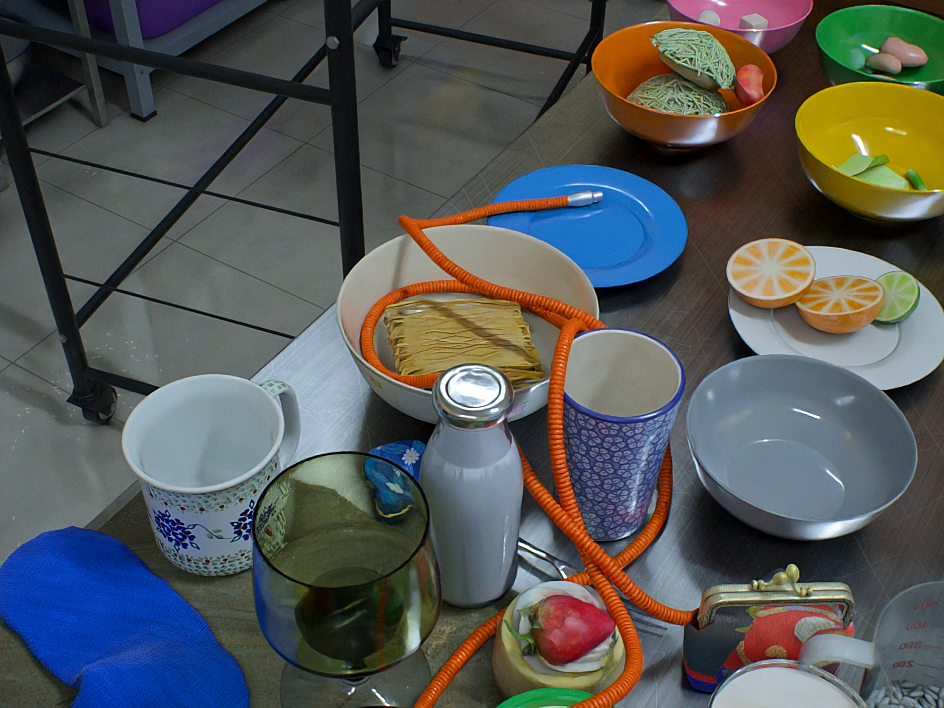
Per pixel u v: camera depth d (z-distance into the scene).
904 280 0.956
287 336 1.655
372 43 2.876
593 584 0.718
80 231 2.336
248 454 0.816
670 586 0.784
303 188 2.450
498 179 1.108
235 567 0.773
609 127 1.174
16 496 1.859
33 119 2.449
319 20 2.952
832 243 1.048
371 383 0.841
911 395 0.915
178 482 0.817
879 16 1.239
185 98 2.687
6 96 1.536
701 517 0.826
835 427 0.858
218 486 0.712
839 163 1.116
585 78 1.239
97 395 1.906
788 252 0.965
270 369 0.923
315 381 0.915
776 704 0.627
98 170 2.483
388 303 0.914
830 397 0.858
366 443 0.870
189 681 0.703
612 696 0.622
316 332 0.954
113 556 0.782
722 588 0.687
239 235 2.335
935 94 1.097
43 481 1.881
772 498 0.828
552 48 2.873
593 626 0.687
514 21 2.965
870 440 0.840
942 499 0.841
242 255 2.291
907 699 0.694
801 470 0.847
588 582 0.772
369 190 2.449
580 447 0.745
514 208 1.043
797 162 1.136
